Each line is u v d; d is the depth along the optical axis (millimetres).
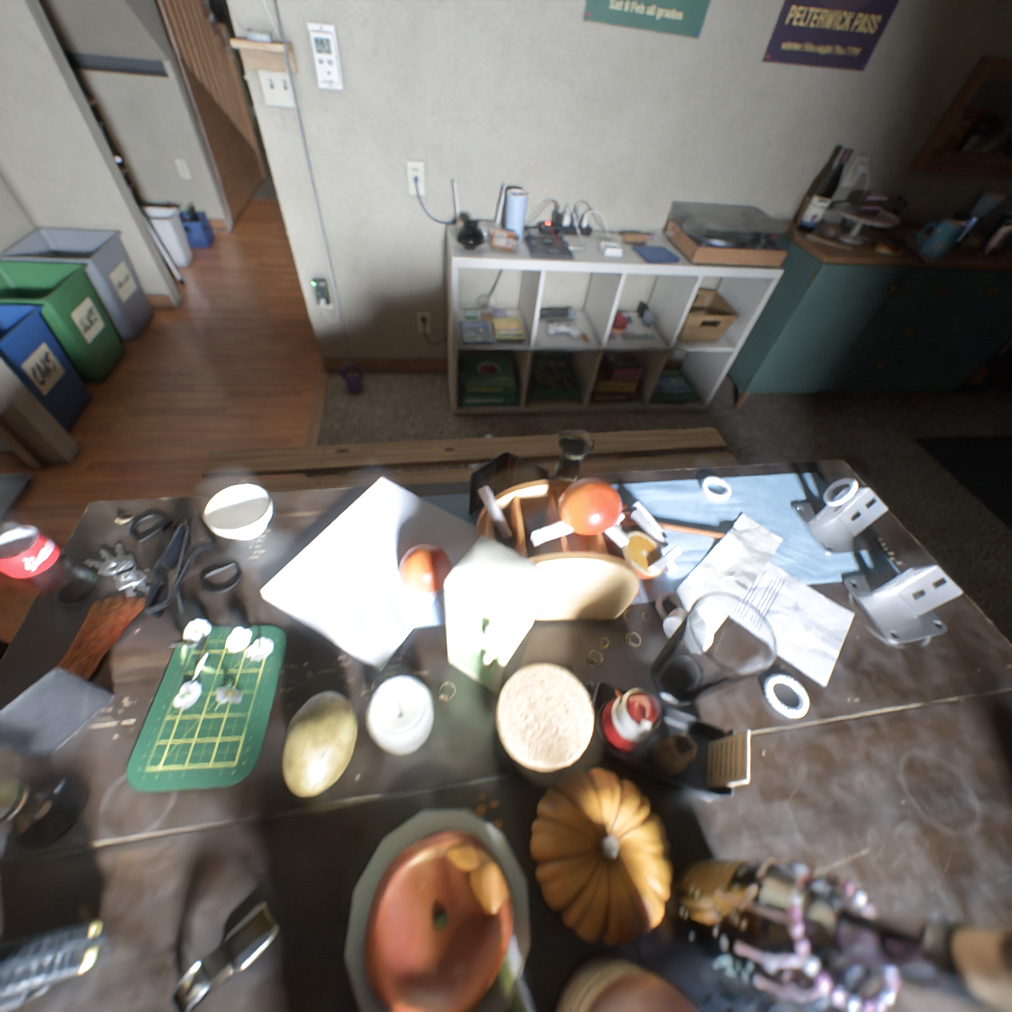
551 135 1755
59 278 2113
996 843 485
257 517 669
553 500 560
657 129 1784
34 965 329
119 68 2838
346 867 426
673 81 1675
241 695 513
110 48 2671
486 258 1723
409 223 1931
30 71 1899
